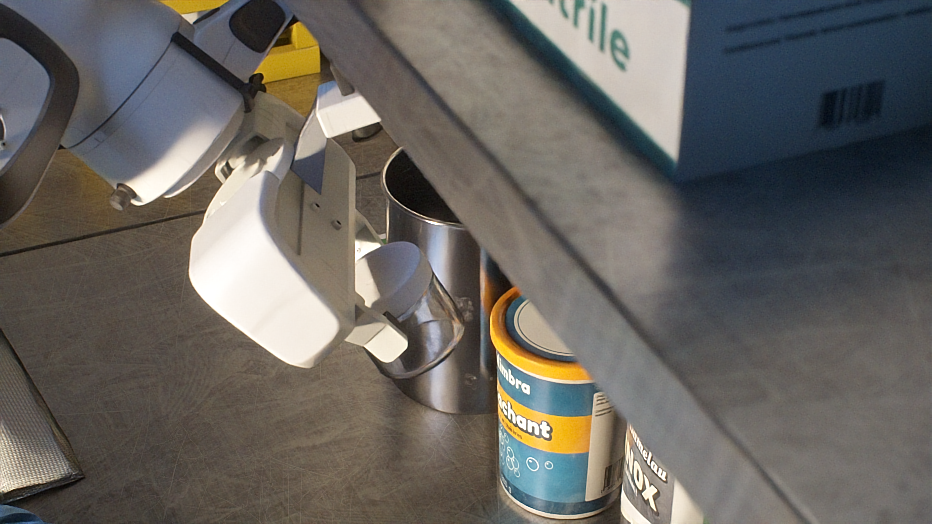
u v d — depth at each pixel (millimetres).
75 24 901
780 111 572
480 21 657
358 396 1349
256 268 902
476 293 1274
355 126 954
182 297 1447
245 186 946
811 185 570
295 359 920
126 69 913
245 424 1321
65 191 1570
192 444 1302
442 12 662
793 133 579
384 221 1539
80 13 901
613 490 1245
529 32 643
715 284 526
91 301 1441
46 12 894
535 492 1235
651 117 573
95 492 1260
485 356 1304
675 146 563
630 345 514
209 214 996
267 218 906
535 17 636
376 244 1051
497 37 647
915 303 520
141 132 922
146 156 928
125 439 1306
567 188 567
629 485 1147
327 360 1383
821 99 576
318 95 968
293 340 915
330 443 1305
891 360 499
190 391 1351
